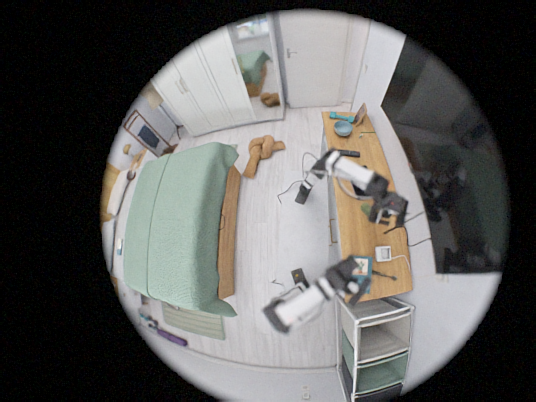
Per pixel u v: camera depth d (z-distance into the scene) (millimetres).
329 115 1145
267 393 732
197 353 1110
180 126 2120
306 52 1346
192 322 1275
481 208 245
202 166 1119
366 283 488
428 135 419
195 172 1105
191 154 1178
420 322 597
